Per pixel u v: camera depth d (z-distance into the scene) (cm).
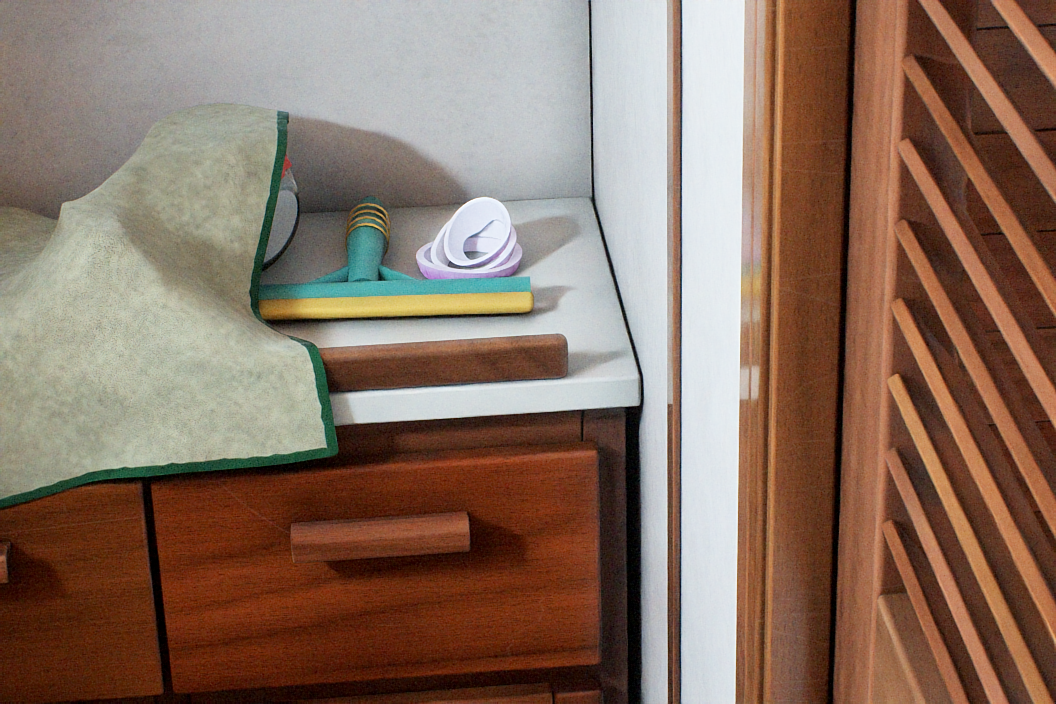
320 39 195.6
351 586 181.2
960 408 98.5
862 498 115.0
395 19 195.4
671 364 155.9
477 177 201.9
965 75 102.8
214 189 182.3
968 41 93.2
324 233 198.0
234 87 196.7
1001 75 202.0
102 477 174.9
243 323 173.8
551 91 199.2
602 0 187.5
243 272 181.8
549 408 176.2
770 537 121.2
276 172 184.9
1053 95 203.1
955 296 101.5
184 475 176.4
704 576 150.9
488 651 184.7
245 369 172.1
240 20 194.3
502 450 178.4
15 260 184.1
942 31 95.1
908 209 105.3
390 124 199.2
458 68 197.6
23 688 182.6
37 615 179.9
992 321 211.9
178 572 179.4
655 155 161.4
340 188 201.3
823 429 118.7
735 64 126.8
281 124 187.5
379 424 177.9
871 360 111.1
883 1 104.1
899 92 103.0
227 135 185.2
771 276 115.9
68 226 174.3
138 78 195.7
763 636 125.0
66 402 172.2
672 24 145.5
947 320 97.5
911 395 107.1
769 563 121.9
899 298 107.1
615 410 179.0
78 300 171.4
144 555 178.6
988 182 90.8
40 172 198.4
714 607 147.3
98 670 182.4
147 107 196.8
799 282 115.1
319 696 187.6
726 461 138.7
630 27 170.7
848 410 117.0
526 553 181.2
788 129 111.7
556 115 200.1
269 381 172.6
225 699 187.0
